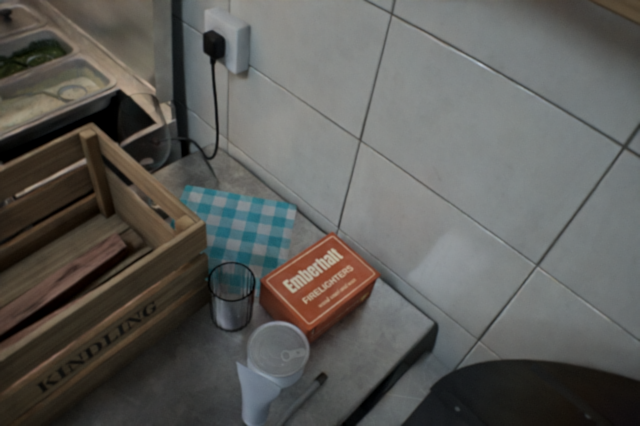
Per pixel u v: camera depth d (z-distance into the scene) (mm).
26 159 672
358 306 805
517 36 495
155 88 1040
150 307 649
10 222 711
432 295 799
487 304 720
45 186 731
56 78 1143
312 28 694
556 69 483
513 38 499
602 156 492
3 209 692
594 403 577
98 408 644
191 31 909
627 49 426
